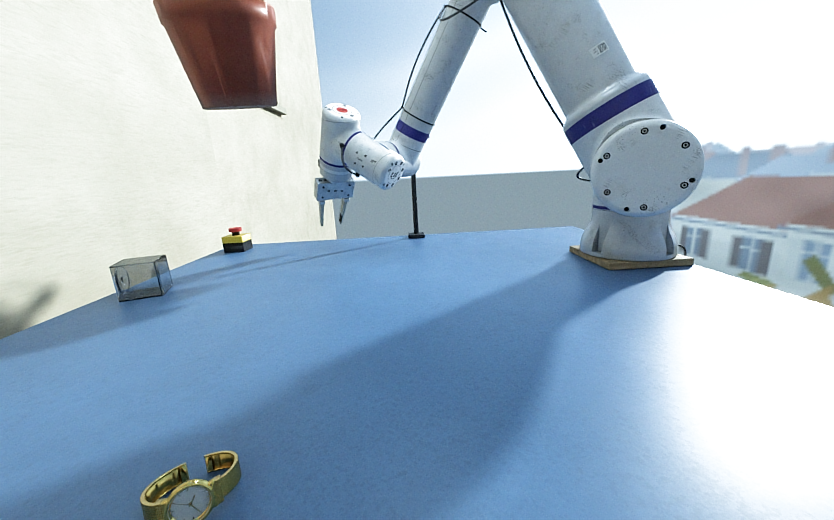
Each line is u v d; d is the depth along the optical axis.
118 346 0.501
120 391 0.389
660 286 0.623
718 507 0.224
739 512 0.220
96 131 0.865
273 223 2.544
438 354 0.431
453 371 0.393
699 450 0.269
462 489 0.246
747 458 0.259
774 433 0.281
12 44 0.690
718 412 0.307
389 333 0.496
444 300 0.612
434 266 0.837
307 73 3.624
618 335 0.454
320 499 0.245
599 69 0.566
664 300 0.559
